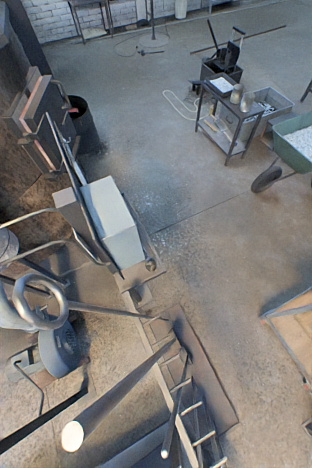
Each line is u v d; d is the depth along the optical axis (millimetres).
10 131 1122
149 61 3754
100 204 542
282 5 4939
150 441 1201
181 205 2231
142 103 3138
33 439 1362
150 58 3807
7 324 975
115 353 1586
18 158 1215
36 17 3884
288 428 1366
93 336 1645
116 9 4293
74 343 1447
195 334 1639
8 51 1096
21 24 1306
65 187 1690
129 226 509
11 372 1250
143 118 2963
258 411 1409
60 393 1475
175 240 2034
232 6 4965
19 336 1654
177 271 1885
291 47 3914
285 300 1749
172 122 2908
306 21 4472
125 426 1385
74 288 1828
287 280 1828
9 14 1242
